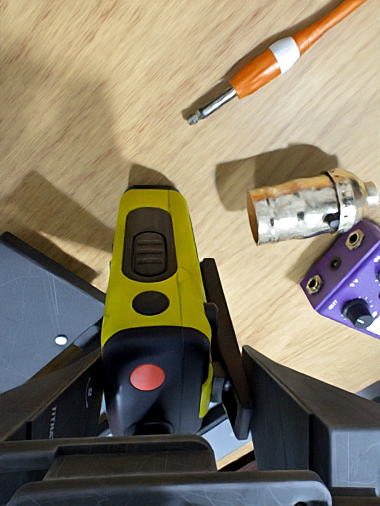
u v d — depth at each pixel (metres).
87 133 0.211
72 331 0.247
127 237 0.170
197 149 0.224
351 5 0.186
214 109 0.203
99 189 0.230
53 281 0.223
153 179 0.231
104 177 0.227
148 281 0.144
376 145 0.237
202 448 0.074
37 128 0.207
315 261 0.283
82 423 0.120
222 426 0.327
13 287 0.222
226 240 0.263
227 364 0.140
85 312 0.239
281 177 0.241
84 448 0.072
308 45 0.191
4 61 0.189
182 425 0.144
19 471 0.071
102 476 0.064
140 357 0.123
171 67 0.198
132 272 0.148
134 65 0.196
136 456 0.071
